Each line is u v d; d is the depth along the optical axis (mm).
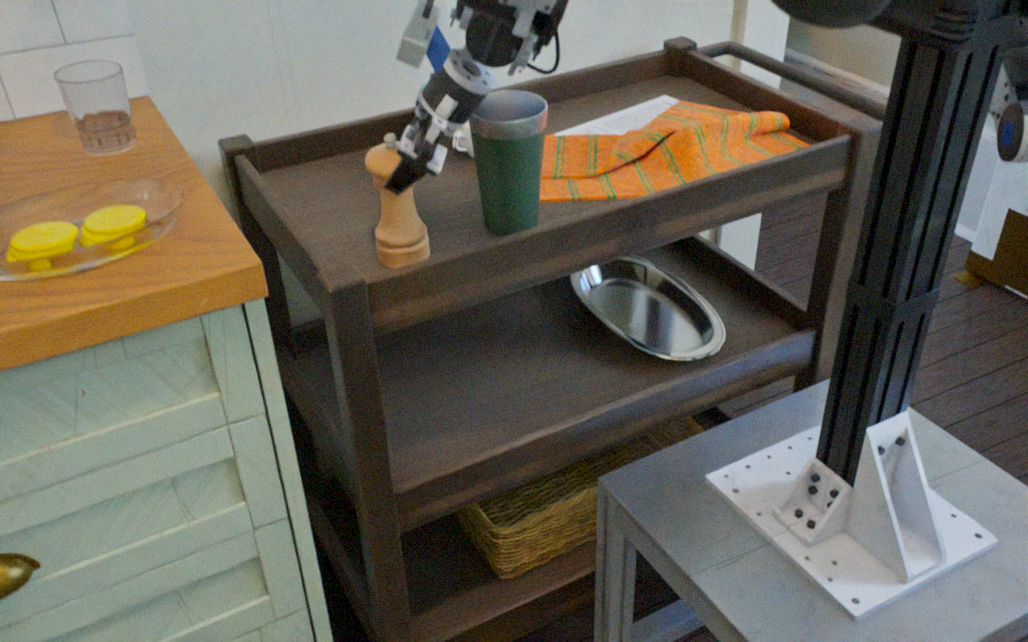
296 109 1348
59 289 871
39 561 995
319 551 1677
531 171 1099
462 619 1428
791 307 1478
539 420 1329
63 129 1160
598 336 1486
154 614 1100
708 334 1451
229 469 1050
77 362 899
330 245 1142
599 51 1539
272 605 1169
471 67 986
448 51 966
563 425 1258
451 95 965
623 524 1253
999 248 2413
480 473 1221
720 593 1115
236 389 994
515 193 1108
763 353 1378
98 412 943
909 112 906
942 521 1184
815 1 745
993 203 2393
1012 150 954
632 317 1520
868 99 1350
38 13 1142
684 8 1577
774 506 1209
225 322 949
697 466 1285
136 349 920
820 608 1096
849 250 1338
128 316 867
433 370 1429
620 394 1369
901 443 1108
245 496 1068
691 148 1258
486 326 1517
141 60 1225
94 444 949
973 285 2460
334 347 1024
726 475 1258
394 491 1170
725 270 1598
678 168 1256
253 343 977
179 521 1053
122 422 960
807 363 1440
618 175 1259
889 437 1101
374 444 1099
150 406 966
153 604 1092
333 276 990
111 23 1181
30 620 1016
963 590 1113
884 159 947
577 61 1528
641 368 1417
